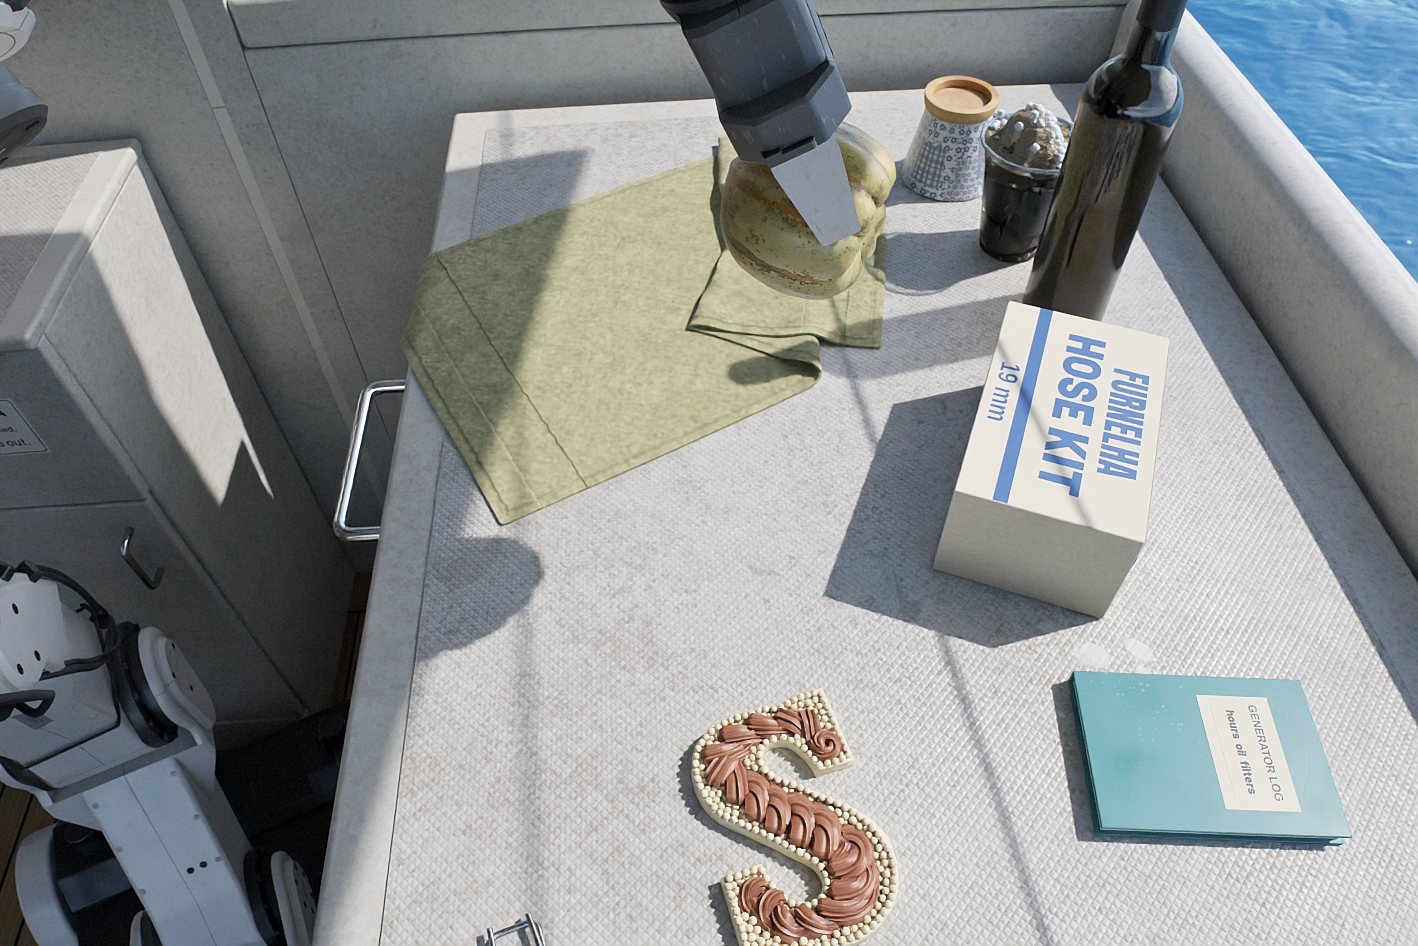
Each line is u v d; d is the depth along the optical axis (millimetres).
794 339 844
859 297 887
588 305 887
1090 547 621
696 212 974
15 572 814
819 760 600
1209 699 615
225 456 1336
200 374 1277
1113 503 620
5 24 317
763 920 540
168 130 1145
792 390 813
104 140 1147
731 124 425
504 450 777
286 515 1539
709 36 400
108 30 1048
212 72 1095
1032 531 631
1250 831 561
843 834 570
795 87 415
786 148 426
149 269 1160
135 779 1069
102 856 1308
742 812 580
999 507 626
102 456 1063
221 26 1056
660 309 881
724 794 587
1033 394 683
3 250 1001
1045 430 661
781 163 428
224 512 1323
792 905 544
